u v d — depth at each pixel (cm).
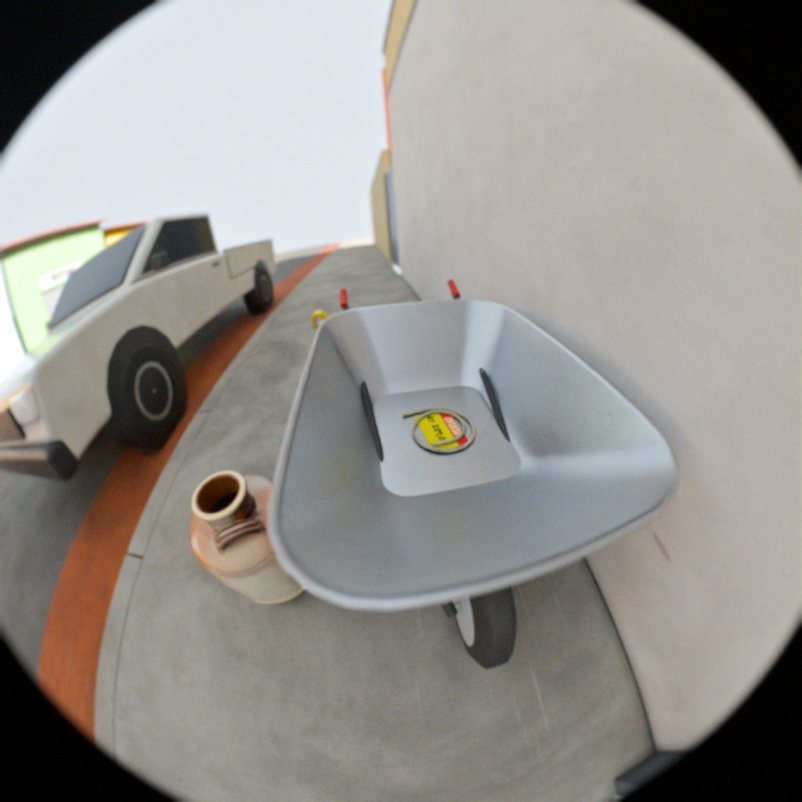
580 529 26.2
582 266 59.5
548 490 45.7
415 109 157.2
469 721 32.8
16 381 43.2
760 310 14.9
